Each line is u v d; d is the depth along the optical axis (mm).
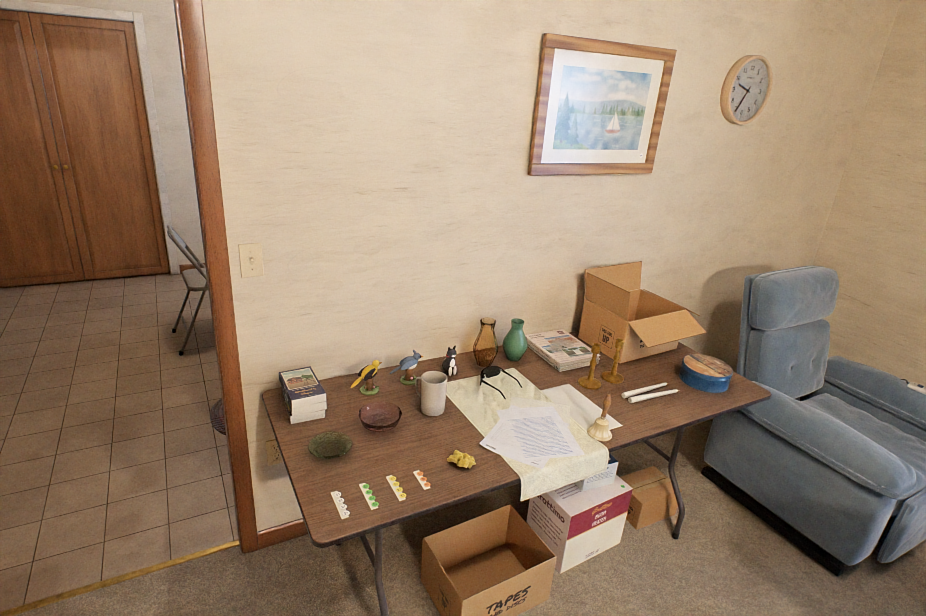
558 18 1961
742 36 2420
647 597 2122
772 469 2360
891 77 2939
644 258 2660
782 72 2632
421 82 1811
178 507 2371
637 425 1899
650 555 2314
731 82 2435
